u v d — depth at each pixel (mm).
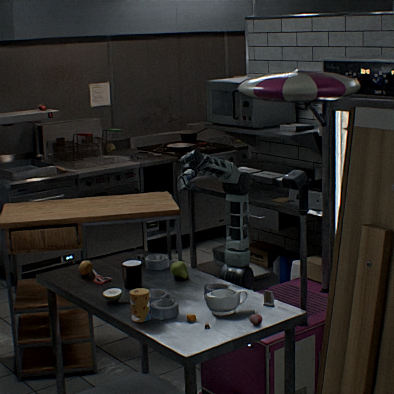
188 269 3390
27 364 4277
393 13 4388
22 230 4037
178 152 6589
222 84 5099
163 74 7174
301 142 4806
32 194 5616
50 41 6359
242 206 3378
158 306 2881
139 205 4308
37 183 5614
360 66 3673
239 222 3409
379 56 3917
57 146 6237
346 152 1004
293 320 2786
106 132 6296
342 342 1007
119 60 6834
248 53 5509
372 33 4551
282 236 5531
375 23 4519
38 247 4063
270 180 5171
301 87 3182
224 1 6137
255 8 5436
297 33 5071
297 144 5247
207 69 7510
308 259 4578
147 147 6958
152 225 6572
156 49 7079
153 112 7164
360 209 984
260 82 3298
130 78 6940
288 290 3843
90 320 4212
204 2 6006
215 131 7544
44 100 6408
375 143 964
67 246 4097
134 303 2762
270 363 3237
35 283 4502
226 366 3474
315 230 5236
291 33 5117
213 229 7383
